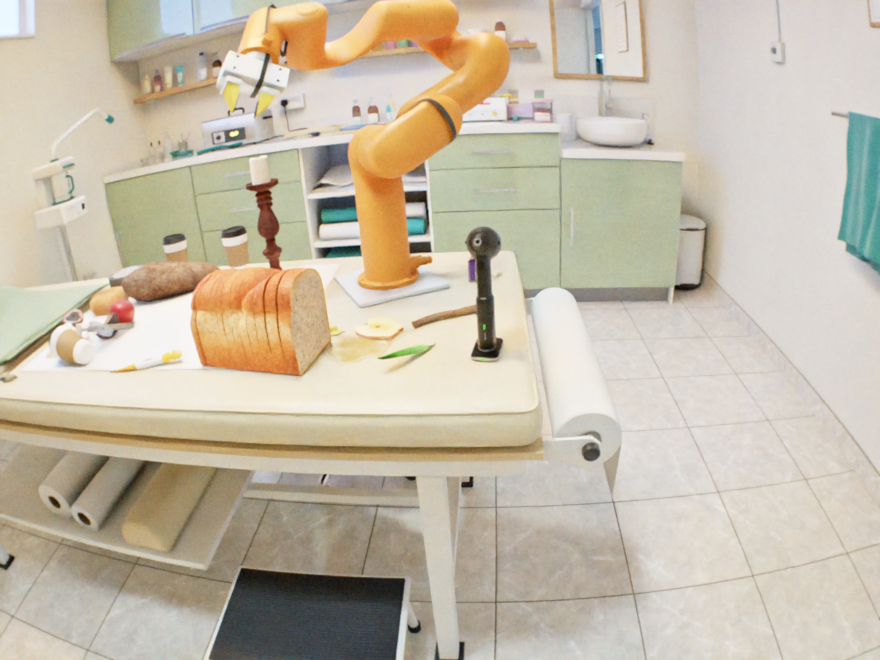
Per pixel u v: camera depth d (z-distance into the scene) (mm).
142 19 2240
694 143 2653
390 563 1284
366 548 1335
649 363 2078
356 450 738
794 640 873
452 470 751
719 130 2346
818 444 1475
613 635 1018
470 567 1257
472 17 2473
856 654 767
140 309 1096
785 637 889
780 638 892
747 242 2196
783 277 1872
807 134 1533
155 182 2474
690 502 1363
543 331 1067
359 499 1205
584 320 2477
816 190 1541
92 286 1247
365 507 1479
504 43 928
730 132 2220
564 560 1246
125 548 999
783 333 1893
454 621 928
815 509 1225
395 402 710
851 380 1389
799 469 1390
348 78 2672
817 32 1283
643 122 2280
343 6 2307
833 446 1448
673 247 2426
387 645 858
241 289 769
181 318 1024
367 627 897
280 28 794
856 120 1117
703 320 2391
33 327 1011
